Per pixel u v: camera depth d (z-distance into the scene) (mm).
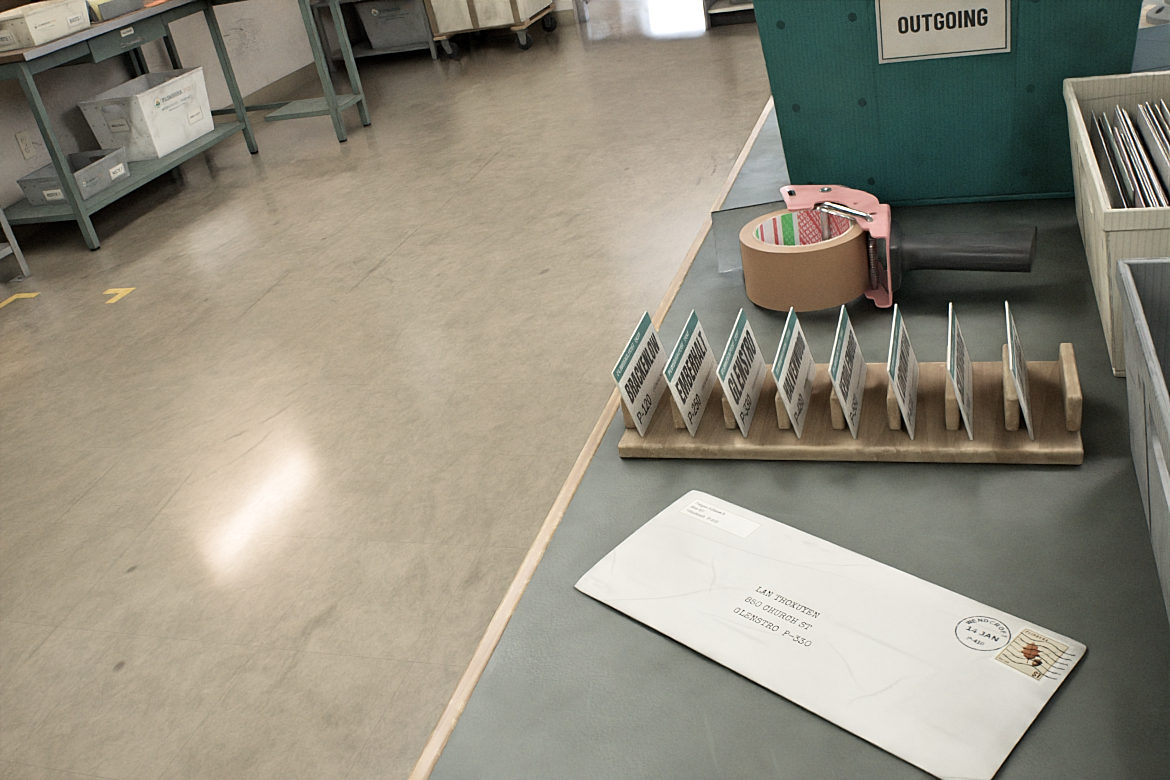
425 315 3013
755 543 591
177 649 1889
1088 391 673
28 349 3336
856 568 559
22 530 2351
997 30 880
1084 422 644
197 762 1636
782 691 496
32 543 2295
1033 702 462
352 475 2313
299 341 3008
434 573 1957
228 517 2250
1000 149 938
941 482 617
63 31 3995
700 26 5919
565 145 4281
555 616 574
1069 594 521
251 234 3975
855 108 951
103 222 4507
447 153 4487
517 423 2387
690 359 712
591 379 2508
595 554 615
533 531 2018
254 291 3430
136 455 2572
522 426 2372
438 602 1881
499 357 2695
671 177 3700
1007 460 619
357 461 2362
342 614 1897
